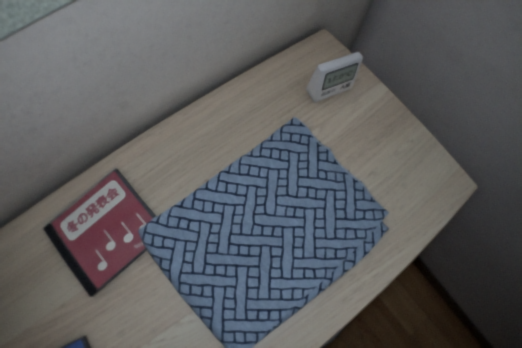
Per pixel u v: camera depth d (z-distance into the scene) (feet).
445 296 3.615
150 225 1.376
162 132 1.653
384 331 3.541
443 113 2.261
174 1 1.129
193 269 1.359
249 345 1.258
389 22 2.186
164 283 1.383
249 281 1.389
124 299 1.341
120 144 1.647
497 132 1.934
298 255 1.446
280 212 1.487
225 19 1.401
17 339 1.226
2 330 1.234
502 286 2.666
